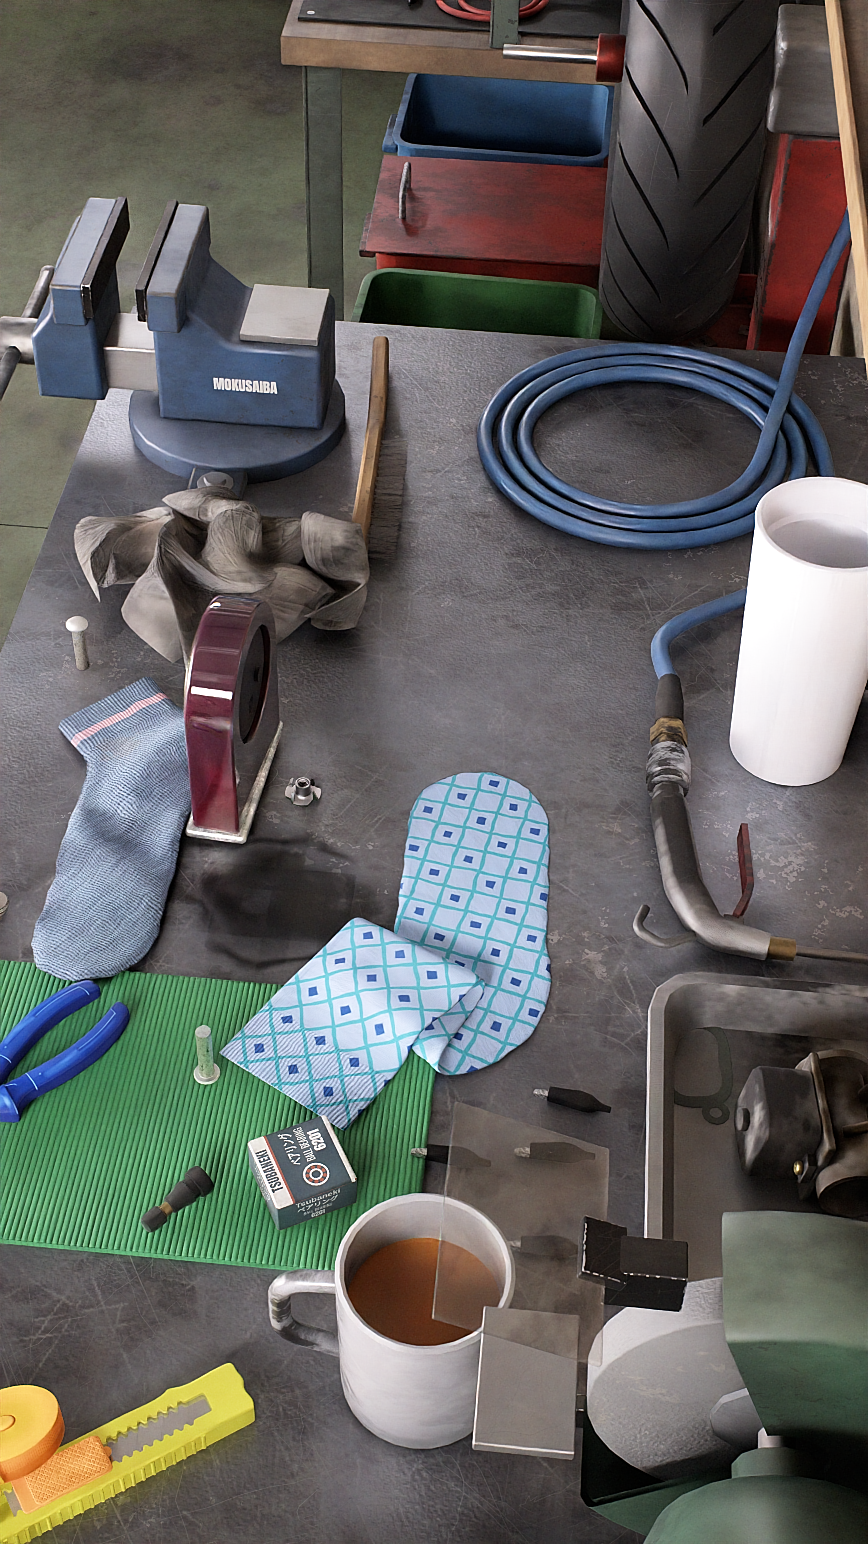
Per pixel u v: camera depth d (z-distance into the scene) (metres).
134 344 1.408
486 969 1.088
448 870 1.141
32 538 2.725
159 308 1.333
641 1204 0.984
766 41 1.424
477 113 2.872
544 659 1.281
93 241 1.371
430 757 1.212
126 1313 0.935
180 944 1.099
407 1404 0.857
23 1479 0.858
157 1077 1.029
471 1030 1.056
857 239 1.018
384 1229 0.883
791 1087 0.975
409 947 1.082
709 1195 0.986
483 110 2.868
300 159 3.530
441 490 1.411
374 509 1.355
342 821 1.171
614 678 1.269
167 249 1.366
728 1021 1.060
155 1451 0.871
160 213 3.379
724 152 1.444
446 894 1.128
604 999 1.078
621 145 1.469
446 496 1.406
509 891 1.131
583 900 1.130
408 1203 0.876
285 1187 0.956
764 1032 1.061
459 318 2.466
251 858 1.147
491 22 1.916
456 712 1.242
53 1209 0.970
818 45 1.566
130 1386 0.908
